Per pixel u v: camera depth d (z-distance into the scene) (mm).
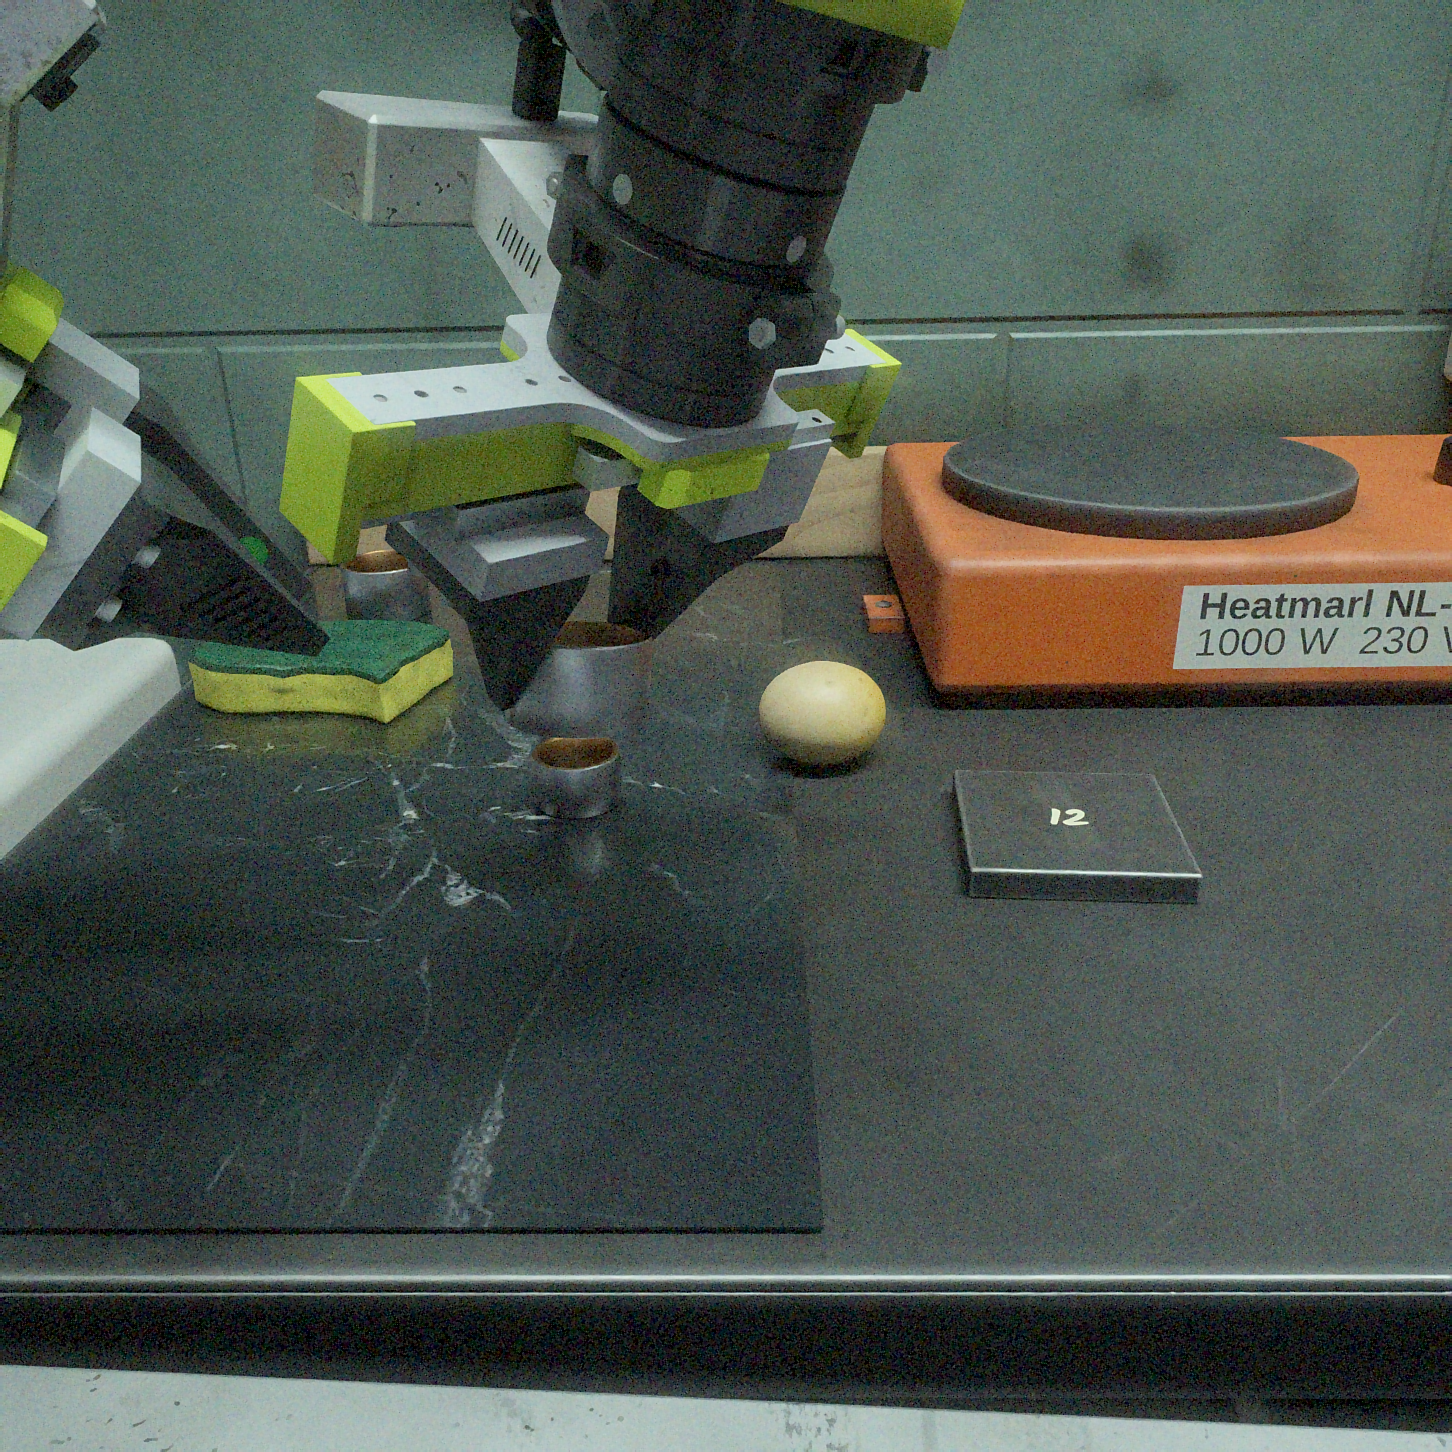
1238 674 587
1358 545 576
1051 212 765
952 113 744
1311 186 757
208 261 785
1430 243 769
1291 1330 303
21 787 595
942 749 564
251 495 845
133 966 418
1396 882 455
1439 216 762
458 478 280
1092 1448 218
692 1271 303
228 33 733
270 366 810
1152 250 773
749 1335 307
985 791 500
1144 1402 1003
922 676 642
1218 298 784
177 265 786
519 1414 226
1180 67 732
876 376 372
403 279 787
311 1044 380
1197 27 723
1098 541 590
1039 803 490
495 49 734
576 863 474
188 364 811
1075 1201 321
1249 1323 303
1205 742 565
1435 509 630
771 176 263
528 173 320
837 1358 310
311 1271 305
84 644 261
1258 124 743
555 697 350
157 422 315
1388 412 810
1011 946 424
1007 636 582
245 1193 325
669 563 363
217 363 810
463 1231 316
